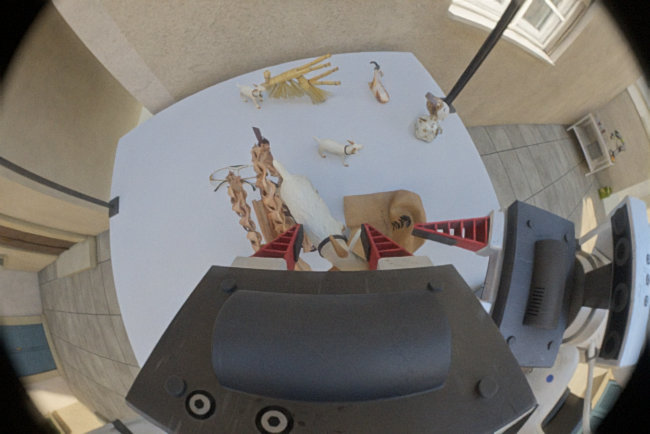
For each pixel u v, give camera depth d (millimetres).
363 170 441
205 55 410
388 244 114
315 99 475
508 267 85
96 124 789
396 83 507
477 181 444
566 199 1276
